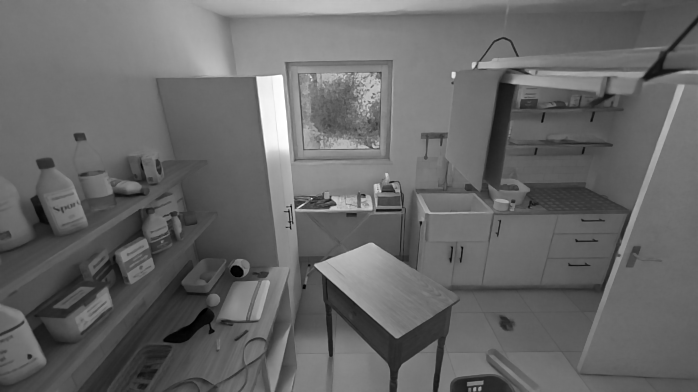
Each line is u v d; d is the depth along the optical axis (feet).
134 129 5.207
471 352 8.405
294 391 7.459
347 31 9.370
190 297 6.025
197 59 7.350
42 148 3.664
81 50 4.207
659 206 6.009
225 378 4.387
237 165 6.385
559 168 10.911
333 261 7.510
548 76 2.812
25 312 3.454
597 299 10.222
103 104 4.567
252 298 5.918
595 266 10.143
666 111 8.552
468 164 4.585
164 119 6.038
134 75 5.223
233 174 6.458
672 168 5.724
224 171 6.434
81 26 4.211
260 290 6.130
